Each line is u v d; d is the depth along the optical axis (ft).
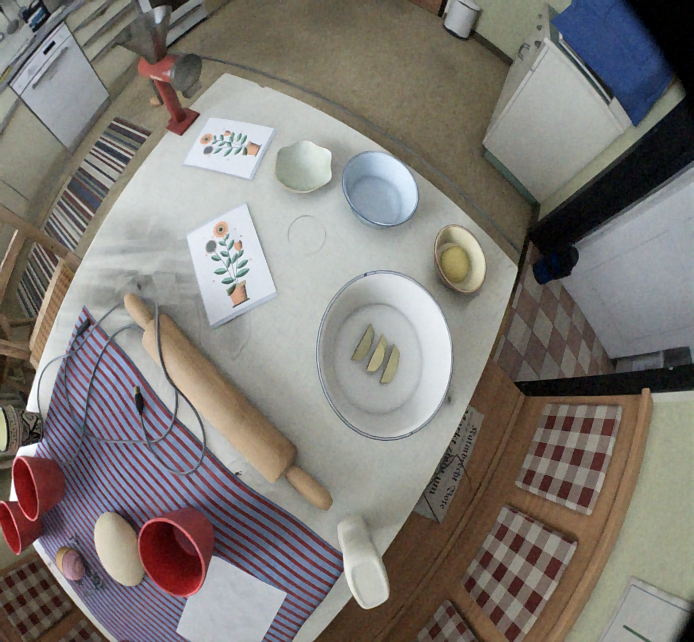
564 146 2.534
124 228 1.463
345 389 1.376
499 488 2.189
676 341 1.699
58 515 1.318
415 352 1.388
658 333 2.139
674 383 0.635
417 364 1.383
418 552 2.345
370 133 4.192
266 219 1.455
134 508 1.336
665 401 0.714
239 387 1.390
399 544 2.355
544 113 2.420
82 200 4.136
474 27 4.266
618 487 0.893
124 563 1.172
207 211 1.463
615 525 0.777
